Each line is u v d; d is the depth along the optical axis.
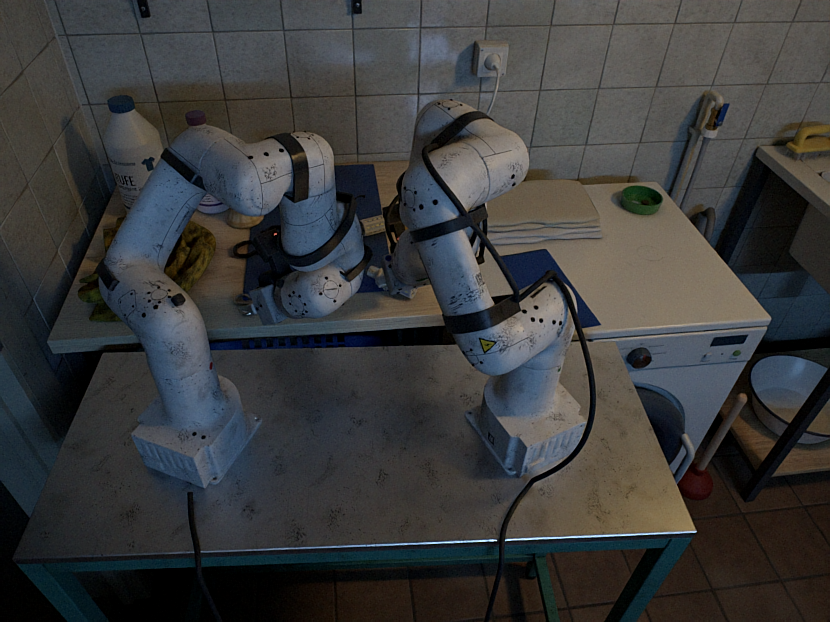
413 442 0.925
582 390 1.010
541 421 0.866
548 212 1.399
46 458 1.184
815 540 1.779
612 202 1.543
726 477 1.934
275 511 0.835
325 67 1.406
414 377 1.023
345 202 0.907
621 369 1.047
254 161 0.713
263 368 1.031
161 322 0.722
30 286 1.112
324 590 1.643
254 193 0.717
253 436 0.927
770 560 1.732
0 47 1.063
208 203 1.353
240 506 0.839
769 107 1.622
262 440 0.922
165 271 1.131
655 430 1.401
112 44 1.316
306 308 0.918
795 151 1.608
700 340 1.238
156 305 0.724
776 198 1.832
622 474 0.890
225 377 1.015
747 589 1.667
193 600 1.485
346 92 1.451
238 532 0.811
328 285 0.913
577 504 0.852
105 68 1.346
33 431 1.128
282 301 0.956
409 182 0.679
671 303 1.253
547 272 0.772
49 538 0.798
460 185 0.673
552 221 1.378
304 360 1.047
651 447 0.927
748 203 1.763
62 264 1.248
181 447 0.820
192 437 0.833
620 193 1.577
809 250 1.635
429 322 1.150
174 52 1.343
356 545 0.801
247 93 1.423
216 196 0.746
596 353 1.074
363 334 1.770
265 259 0.977
